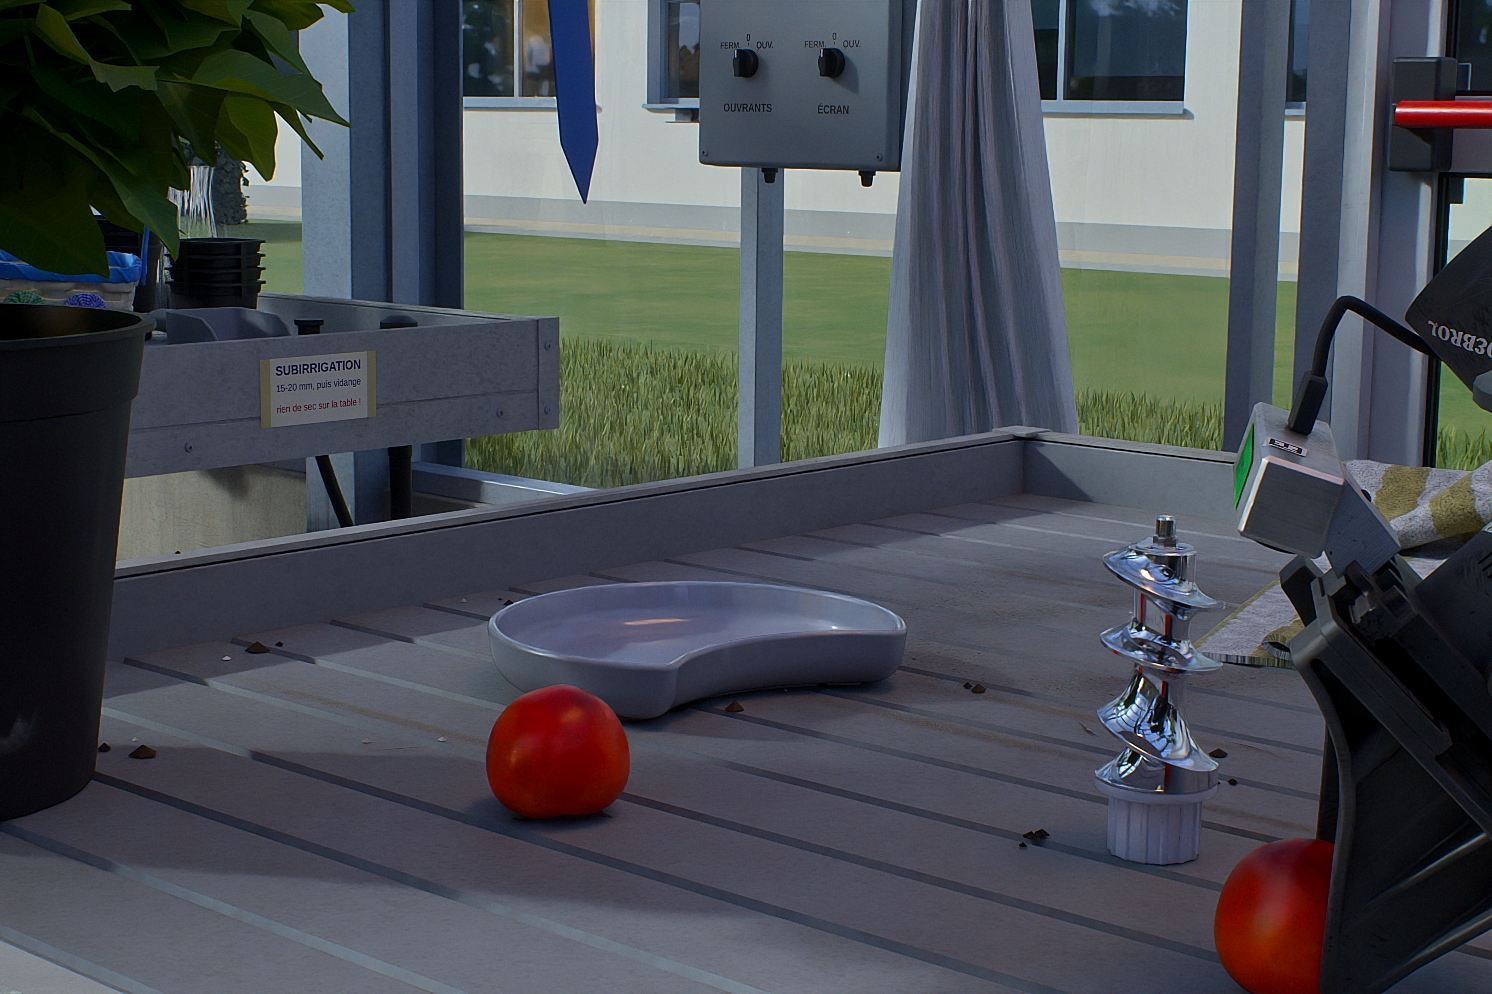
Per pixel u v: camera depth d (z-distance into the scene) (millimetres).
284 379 2477
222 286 2736
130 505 4246
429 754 1050
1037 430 1802
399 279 3743
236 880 875
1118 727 903
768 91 3019
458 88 3735
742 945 813
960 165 2735
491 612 1350
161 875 880
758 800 985
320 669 1207
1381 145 2617
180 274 2759
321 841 923
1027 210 2715
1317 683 695
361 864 902
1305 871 749
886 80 2894
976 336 2803
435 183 3793
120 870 891
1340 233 2656
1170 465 1716
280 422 2480
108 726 1090
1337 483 691
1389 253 2633
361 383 2553
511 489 3596
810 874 890
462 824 947
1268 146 2728
